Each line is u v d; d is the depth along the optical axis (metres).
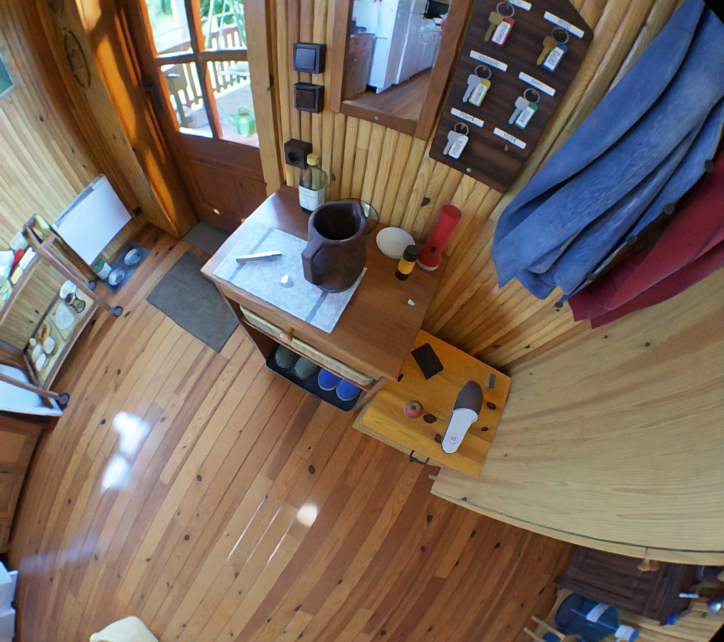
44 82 0.430
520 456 0.649
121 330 1.341
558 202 0.315
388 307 0.628
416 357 0.931
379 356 0.580
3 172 0.496
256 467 1.150
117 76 0.610
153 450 1.109
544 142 0.351
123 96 0.709
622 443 0.331
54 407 1.039
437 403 0.885
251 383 1.310
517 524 0.488
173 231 1.571
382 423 0.848
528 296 0.683
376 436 1.117
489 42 0.246
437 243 0.592
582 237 0.317
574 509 0.358
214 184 1.270
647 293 0.363
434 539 1.056
